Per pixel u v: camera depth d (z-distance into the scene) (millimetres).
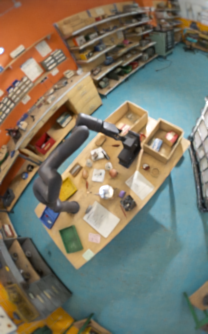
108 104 2500
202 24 1321
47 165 569
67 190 1219
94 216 1063
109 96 2572
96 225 1034
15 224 2381
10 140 1987
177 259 1341
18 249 1692
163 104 2109
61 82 1884
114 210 1033
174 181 1695
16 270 1219
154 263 1430
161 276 1324
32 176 2366
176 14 1478
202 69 2065
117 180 1100
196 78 2047
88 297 1487
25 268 1544
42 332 685
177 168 1730
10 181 2571
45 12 741
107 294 1438
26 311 737
